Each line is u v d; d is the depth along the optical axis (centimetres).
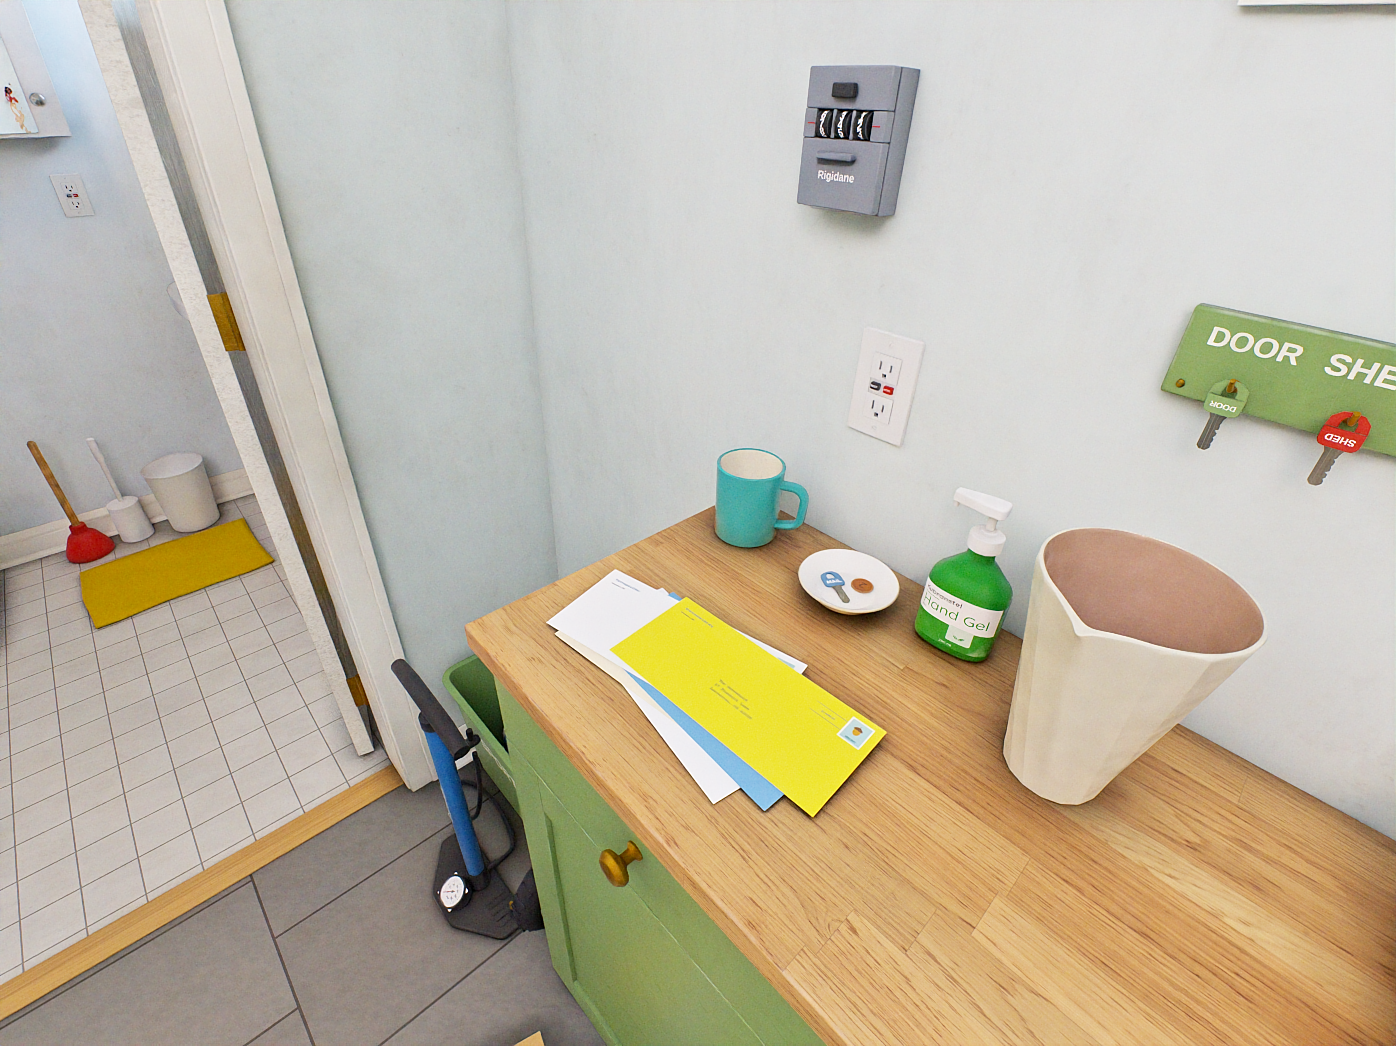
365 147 88.2
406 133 91.0
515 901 103.2
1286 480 46.5
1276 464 46.6
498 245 107.6
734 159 72.8
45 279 186.3
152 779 144.4
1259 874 44.8
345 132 85.9
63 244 186.0
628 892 62.3
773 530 77.6
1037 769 48.7
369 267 95.2
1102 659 39.4
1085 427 55.7
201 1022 105.9
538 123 96.7
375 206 92.3
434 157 95.0
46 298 188.2
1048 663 43.7
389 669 126.5
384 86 86.7
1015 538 64.2
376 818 139.5
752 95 68.1
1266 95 40.1
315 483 101.5
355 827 137.5
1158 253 47.4
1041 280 54.1
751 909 42.1
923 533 72.1
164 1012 106.7
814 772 50.5
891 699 58.0
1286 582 48.6
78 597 195.4
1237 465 48.4
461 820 114.1
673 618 64.8
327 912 122.4
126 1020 105.3
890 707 57.2
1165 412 50.8
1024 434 59.8
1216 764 52.8
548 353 118.4
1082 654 40.1
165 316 210.7
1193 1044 36.0
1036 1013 37.3
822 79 57.3
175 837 133.2
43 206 179.6
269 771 147.9
